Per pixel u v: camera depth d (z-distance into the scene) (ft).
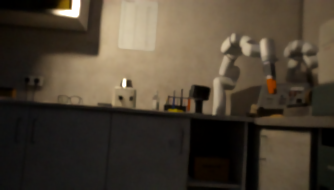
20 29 7.051
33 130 4.832
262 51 4.942
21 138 4.921
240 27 7.486
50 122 4.979
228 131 6.306
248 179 5.628
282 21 7.588
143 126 5.095
